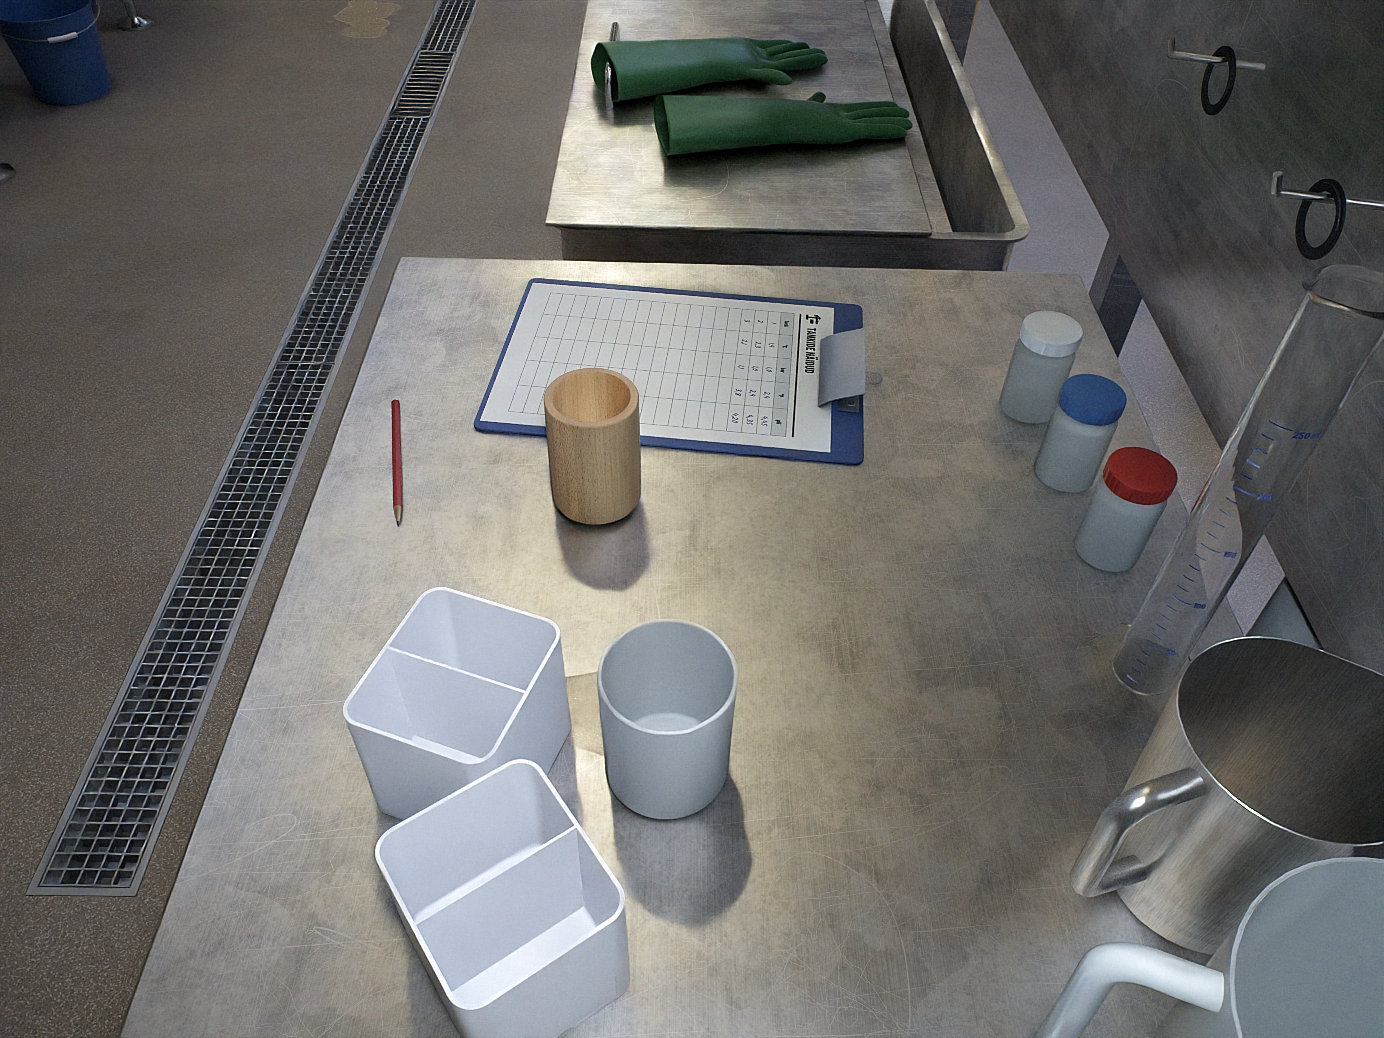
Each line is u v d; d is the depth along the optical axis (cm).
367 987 56.4
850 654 72.7
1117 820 50.1
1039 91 131.1
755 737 67.9
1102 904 60.7
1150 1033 55.8
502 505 81.9
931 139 152.5
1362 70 68.6
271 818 63.0
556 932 57.8
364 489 82.7
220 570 195.1
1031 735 68.5
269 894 59.8
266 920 58.7
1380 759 54.9
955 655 72.9
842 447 87.2
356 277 261.9
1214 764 63.2
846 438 88.0
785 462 86.2
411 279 103.2
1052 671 72.2
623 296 101.6
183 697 177.6
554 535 79.8
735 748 67.3
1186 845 53.4
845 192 116.3
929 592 76.9
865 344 97.8
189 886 60.0
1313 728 58.1
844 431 88.7
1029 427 90.1
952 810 64.6
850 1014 56.1
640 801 62.3
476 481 83.7
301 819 63.0
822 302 101.9
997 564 79.0
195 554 198.4
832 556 79.1
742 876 61.3
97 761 166.0
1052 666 72.5
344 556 77.8
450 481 83.6
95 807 160.4
